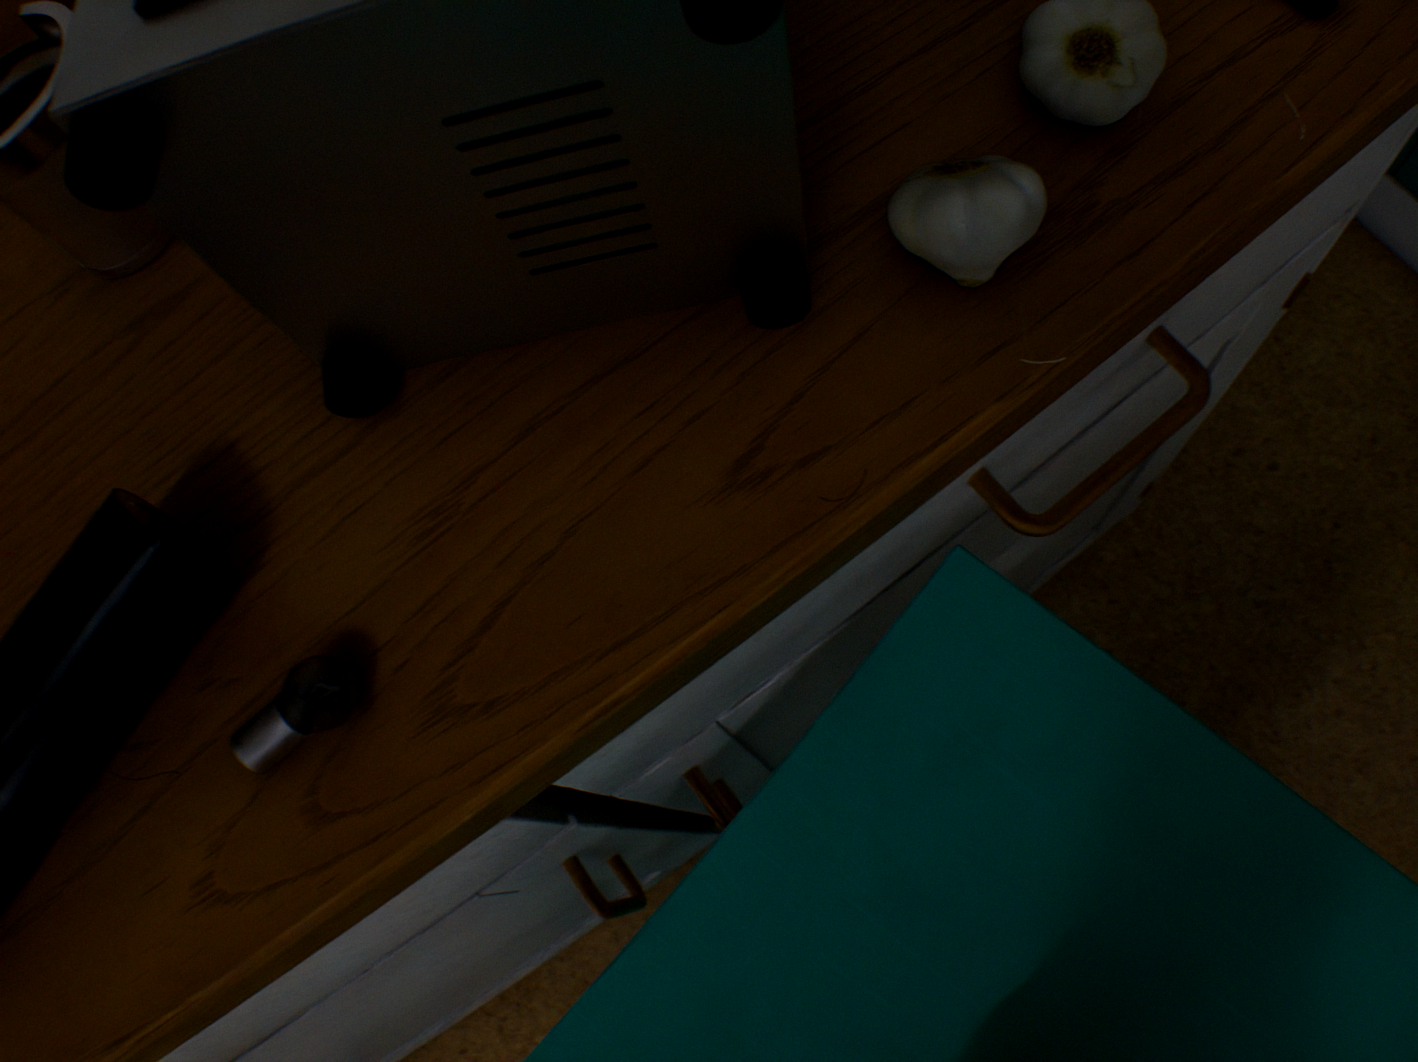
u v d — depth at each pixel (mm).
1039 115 326
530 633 290
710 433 303
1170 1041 324
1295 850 339
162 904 277
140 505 295
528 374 321
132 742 298
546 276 289
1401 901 325
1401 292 1206
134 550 269
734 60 216
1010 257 308
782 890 368
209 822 284
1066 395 400
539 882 543
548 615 291
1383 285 1214
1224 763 356
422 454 317
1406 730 1020
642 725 387
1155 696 369
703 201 266
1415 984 313
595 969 1082
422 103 213
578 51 206
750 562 287
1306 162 304
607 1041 357
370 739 286
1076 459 542
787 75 225
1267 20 327
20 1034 268
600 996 363
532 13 194
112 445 341
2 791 256
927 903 357
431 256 270
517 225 263
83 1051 264
